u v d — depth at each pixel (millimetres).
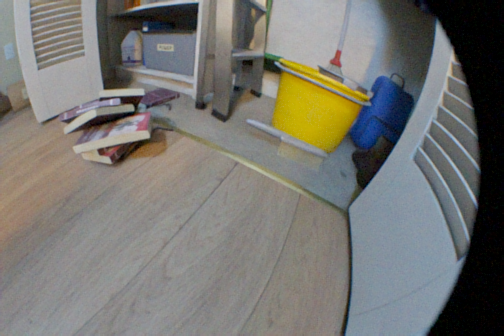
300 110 526
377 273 161
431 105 101
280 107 601
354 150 583
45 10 337
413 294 65
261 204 383
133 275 252
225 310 220
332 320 181
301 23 629
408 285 83
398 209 171
